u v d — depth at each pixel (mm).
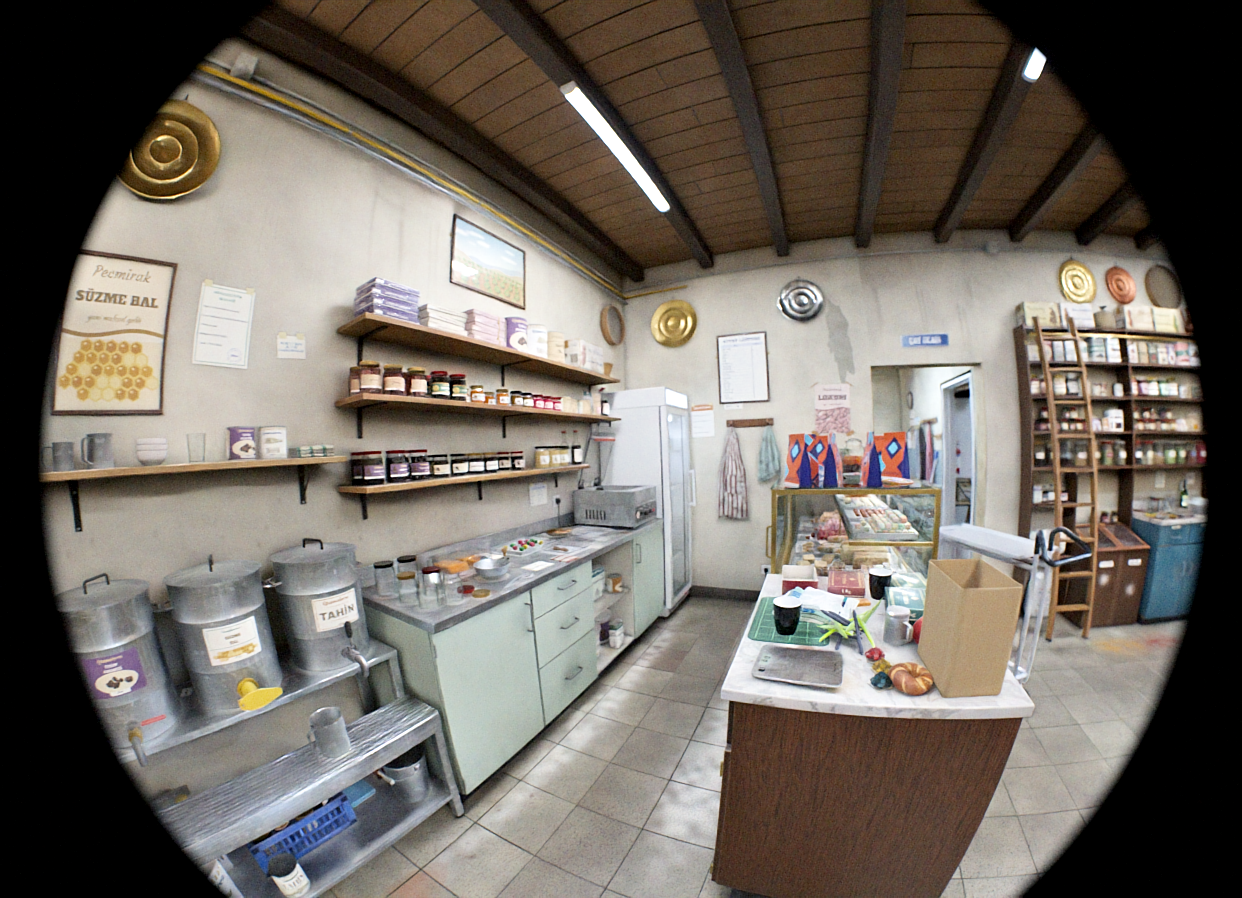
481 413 2184
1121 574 1699
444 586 1613
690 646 2777
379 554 1648
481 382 2259
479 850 1083
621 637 2609
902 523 1492
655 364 3860
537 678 1736
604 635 2636
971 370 2826
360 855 848
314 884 679
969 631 638
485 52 1238
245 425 1124
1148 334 1671
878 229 2776
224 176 895
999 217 2180
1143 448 1851
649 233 3120
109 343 656
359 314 1445
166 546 850
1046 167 1460
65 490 548
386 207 1591
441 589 1574
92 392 622
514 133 1829
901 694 709
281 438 1144
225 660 787
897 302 2843
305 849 781
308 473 1359
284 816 668
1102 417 2053
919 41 989
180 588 728
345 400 1410
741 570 3593
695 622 3190
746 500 3497
